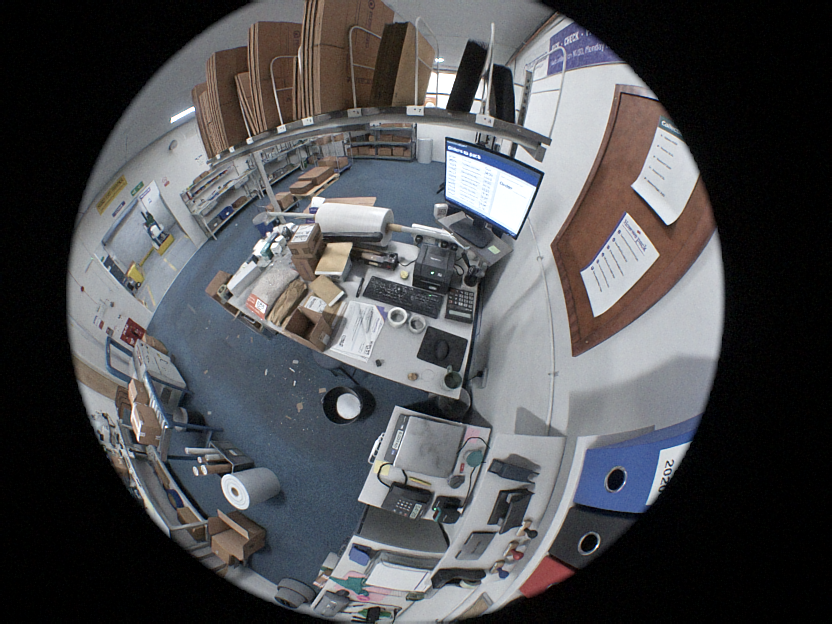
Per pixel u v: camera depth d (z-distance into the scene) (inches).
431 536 19.31
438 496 23.61
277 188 172.55
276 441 50.61
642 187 5.98
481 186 28.08
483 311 74.64
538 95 26.50
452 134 161.75
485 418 38.59
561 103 17.15
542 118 28.73
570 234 23.08
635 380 6.89
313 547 24.09
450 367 31.27
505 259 60.54
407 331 38.83
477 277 39.74
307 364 68.94
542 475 10.99
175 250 132.46
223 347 70.88
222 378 62.13
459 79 10.32
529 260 40.60
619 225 11.31
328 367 45.28
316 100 12.39
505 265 59.39
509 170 21.66
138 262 127.95
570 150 20.14
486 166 24.19
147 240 139.12
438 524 24.76
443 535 20.42
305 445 51.22
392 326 39.27
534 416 21.58
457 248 46.38
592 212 16.73
